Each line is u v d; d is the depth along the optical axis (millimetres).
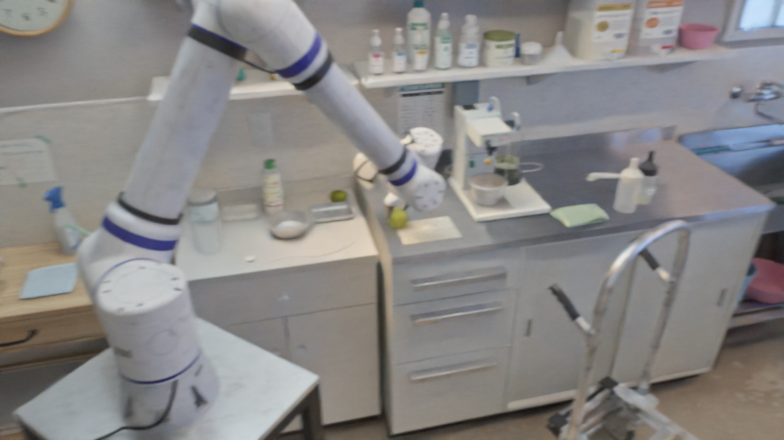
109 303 1076
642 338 2201
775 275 2690
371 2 1918
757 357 2564
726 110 2456
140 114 1925
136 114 1922
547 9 2065
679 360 2317
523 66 1932
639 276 2037
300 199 2139
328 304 1910
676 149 2358
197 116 1189
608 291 1527
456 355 2014
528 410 2326
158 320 1083
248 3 1047
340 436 2231
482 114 1901
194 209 1947
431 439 2216
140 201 1211
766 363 2534
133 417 1175
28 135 1878
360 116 1267
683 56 2019
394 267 1772
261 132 2040
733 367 2515
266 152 2087
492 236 1824
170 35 1829
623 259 1516
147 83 1883
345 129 1283
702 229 1995
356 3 1909
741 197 2020
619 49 1936
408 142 1544
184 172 1223
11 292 1819
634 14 2149
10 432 1983
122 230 1202
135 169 1221
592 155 2317
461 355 2019
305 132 2084
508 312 1970
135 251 1214
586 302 2063
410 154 1425
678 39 2202
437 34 2019
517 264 1876
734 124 2501
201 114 1192
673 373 2350
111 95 1876
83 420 1208
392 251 1759
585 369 1661
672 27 1982
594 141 2356
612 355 2235
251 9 1046
